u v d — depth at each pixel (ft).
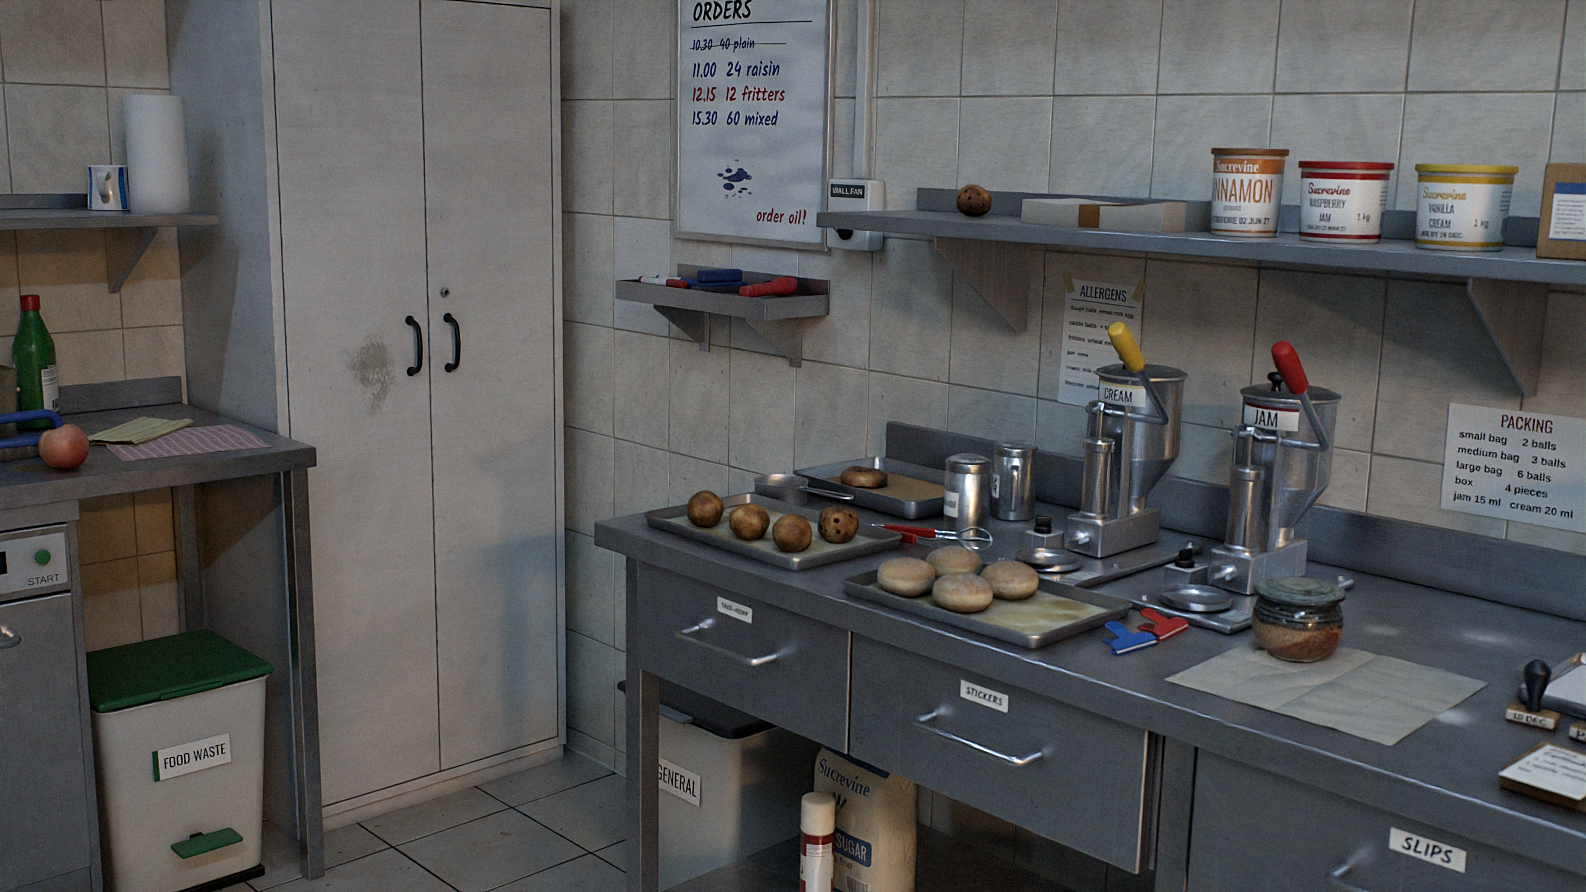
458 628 11.401
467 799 11.520
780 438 10.238
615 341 11.428
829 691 6.904
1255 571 6.714
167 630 11.390
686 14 10.353
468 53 10.722
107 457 9.238
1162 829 5.751
